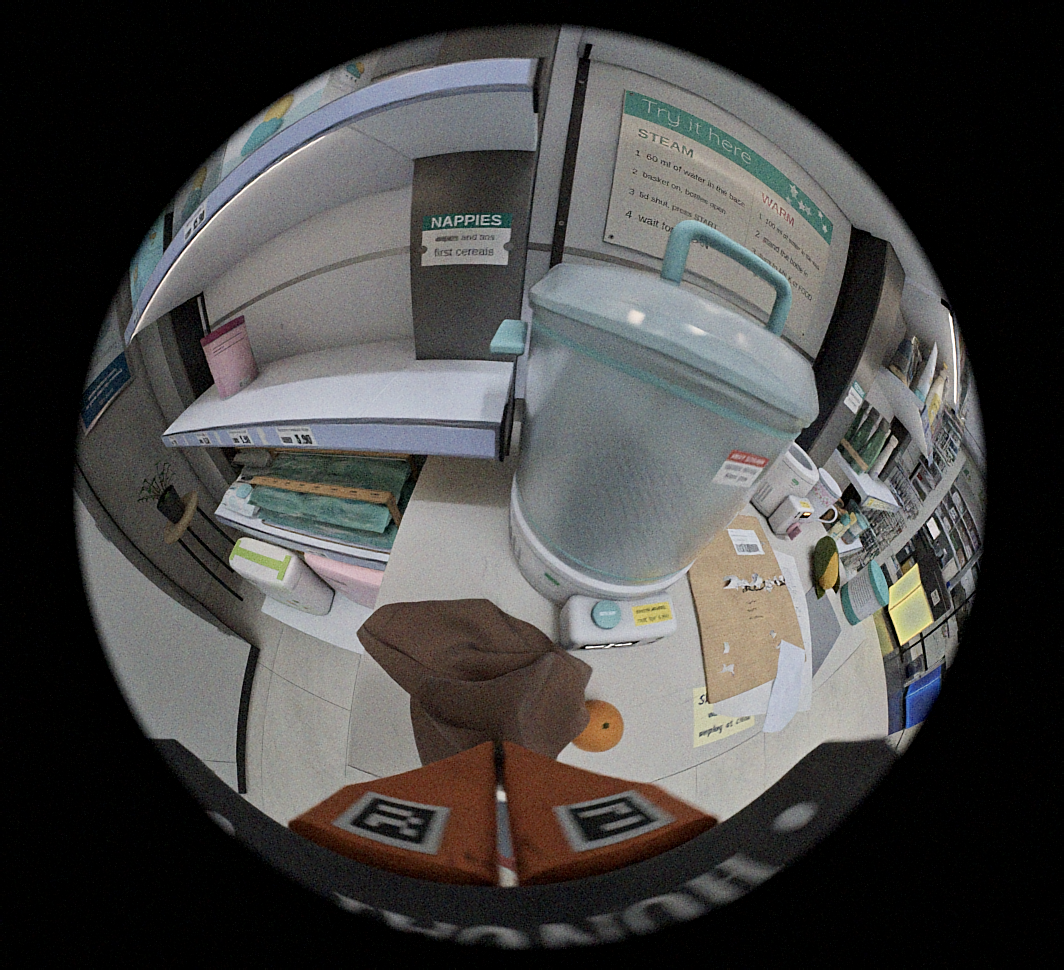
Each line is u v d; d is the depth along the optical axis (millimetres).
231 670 410
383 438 205
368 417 195
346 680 734
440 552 285
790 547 329
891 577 1048
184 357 179
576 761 147
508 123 65
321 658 763
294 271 229
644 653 223
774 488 340
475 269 221
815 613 228
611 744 131
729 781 429
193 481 609
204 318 190
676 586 279
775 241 167
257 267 187
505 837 286
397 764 124
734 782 414
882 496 286
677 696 187
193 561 570
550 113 96
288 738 428
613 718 145
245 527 367
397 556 273
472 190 150
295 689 614
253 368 266
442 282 229
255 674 560
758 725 140
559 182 192
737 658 204
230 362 208
